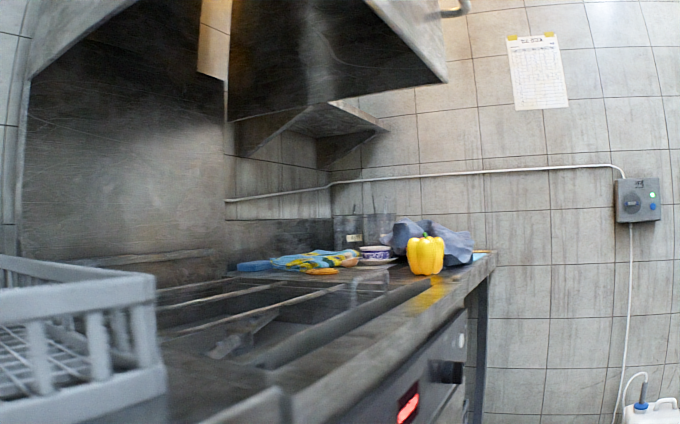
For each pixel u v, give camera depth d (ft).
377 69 3.110
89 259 2.412
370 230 5.238
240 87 3.735
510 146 4.882
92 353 0.828
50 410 0.693
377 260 4.092
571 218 4.535
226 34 4.158
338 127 5.138
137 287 0.963
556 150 4.613
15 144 2.207
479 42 5.020
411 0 2.233
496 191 4.973
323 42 3.329
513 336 4.846
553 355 4.592
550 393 4.578
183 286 3.044
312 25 3.380
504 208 4.927
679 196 3.852
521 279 4.820
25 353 1.064
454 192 5.222
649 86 3.990
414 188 5.468
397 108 5.567
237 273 3.886
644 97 4.034
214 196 3.677
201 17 3.814
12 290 0.665
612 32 4.172
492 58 4.950
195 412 0.909
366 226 5.783
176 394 1.012
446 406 2.364
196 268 3.443
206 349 2.571
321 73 3.337
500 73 4.910
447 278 3.087
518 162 4.840
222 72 4.121
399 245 4.362
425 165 5.397
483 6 4.967
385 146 5.651
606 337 4.278
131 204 2.875
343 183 5.943
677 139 3.843
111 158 2.716
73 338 1.223
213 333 2.987
